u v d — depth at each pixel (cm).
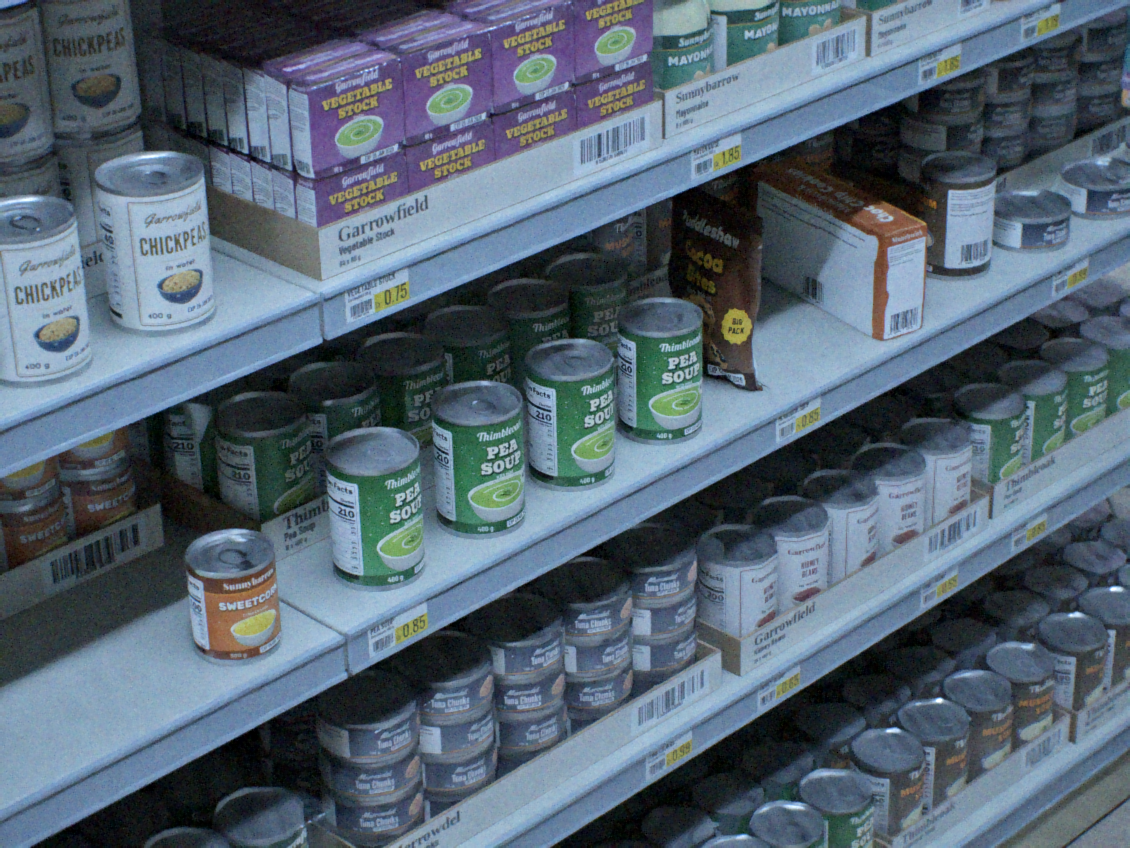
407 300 190.2
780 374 235.6
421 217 190.8
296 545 208.2
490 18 191.6
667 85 209.7
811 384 233.7
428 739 215.9
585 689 227.8
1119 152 282.9
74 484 203.6
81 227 183.8
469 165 193.3
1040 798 275.0
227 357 179.3
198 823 207.4
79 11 176.4
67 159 181.5
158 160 178.8
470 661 216.9
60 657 195.1
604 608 224.4
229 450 204.8
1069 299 289.8
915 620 283.9
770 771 258.8
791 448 258.6
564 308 224.2
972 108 260.2
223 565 191.5
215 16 194.2
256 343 180.9
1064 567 293.0
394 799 212.1
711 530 244.1
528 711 221.9
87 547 204.0
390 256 189.3
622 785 230.2
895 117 266.6
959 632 281.4
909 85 228.0
